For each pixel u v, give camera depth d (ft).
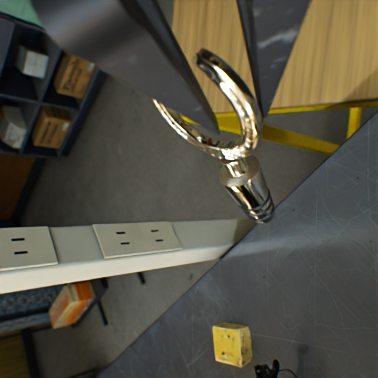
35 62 7.757
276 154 4.958
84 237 0.970
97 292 7.050
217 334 1.265
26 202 12.755
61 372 10.021
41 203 11.678
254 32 0.329
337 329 1.010
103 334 8.345
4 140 9.008
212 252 1.296
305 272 1.089
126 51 0.315
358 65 1.221
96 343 8.580
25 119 8.906
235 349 1.203
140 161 7.460
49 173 11.251
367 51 1.201
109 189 8.385
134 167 7.622
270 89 0.394
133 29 0.290
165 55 0.328
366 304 0.954
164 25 0.382
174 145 6.640
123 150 7.982
